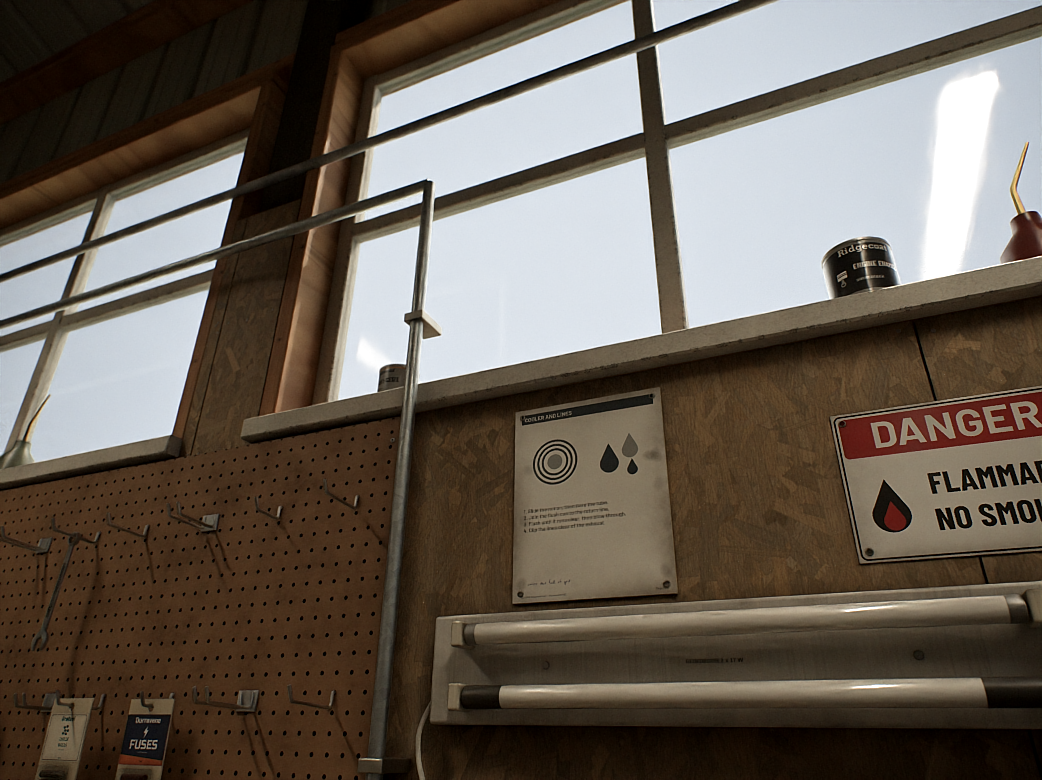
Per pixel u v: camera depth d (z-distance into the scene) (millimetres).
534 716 826
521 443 1026
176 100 2306
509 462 1027
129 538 1268
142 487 1312
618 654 815
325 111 1638
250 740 986
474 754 870
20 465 1500
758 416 900
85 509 1355
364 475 1101
